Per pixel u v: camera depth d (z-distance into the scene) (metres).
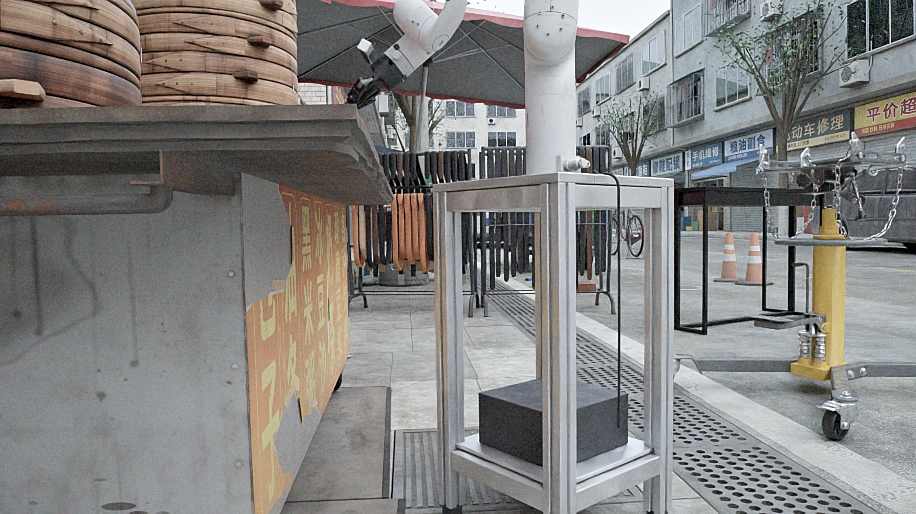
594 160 3.971
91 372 0.800
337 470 1.491
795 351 2.744
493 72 7.105
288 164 0.716
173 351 0.808
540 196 1.015
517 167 3.967
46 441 0.800
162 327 0.805
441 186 1.212
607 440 1.179
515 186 1.080
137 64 0.901
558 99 1.154
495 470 1.131
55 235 0.788
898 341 2.904
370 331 3.483
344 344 2.078
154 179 0.795
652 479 1.207
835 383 1.814
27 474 0.799
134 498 0.813
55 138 0.549
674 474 1.441
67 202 0.584
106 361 0.801
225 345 0.813
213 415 0.816
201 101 1.577
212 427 0.817
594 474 1.089
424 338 3.243
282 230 1.066
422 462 1.556
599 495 1.072
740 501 1.290
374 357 2.795
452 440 1.234
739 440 1.652
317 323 1.461
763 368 2.150
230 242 0.807
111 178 0.791
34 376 0.794
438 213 1.227
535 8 1.083
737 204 3.276
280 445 1.006
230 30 1.593
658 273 1.170
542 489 1.045
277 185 1.030
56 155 0.579
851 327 3.311
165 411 0.811
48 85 0.721
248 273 0.828
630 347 2.913
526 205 1.040
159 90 1.559
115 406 0.805
